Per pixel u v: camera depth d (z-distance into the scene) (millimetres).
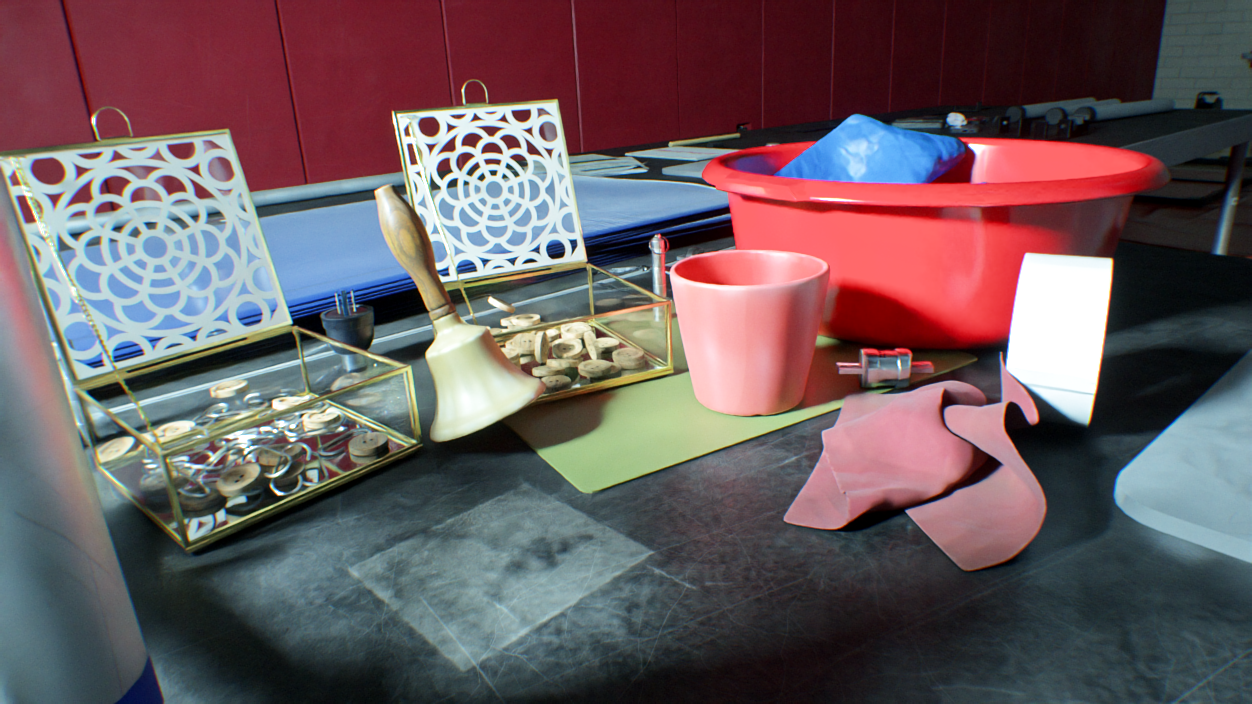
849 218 596
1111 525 395
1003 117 2211
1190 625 323
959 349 641
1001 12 5624
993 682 301
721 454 491
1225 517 378
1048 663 308
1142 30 7400
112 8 2314
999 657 313
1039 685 298
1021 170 816
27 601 208
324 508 453
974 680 302
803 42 4323
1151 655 309
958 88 5469
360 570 393
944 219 568
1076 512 408
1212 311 697
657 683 311
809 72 4411
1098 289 452
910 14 4910
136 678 239
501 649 334
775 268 580
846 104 4692
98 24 2301
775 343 507
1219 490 401
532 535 416
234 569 399
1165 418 504
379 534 424
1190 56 7621
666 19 3674
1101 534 388
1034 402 476
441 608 362
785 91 4317
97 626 224
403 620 355
